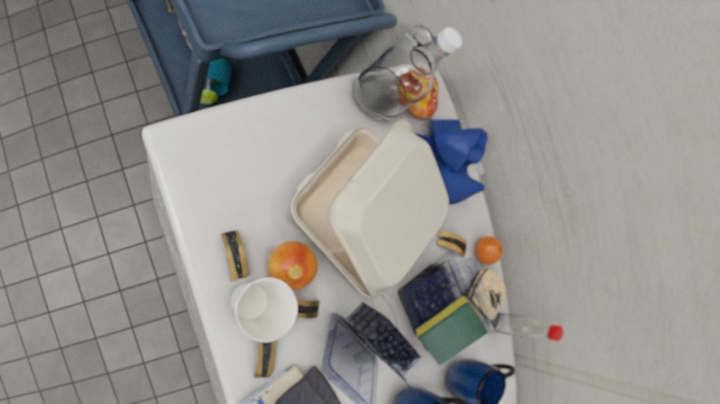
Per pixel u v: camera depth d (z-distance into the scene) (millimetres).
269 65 1358
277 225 615
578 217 446
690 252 233
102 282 1481
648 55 233
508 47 490
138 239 1484
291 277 542
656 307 297
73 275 1484
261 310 600
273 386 591
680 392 246
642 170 296
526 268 606
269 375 599
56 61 1521
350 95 621
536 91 466
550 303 547
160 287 1476
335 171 613
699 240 218
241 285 590
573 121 406
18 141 1510
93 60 1518
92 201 1494
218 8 779
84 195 1495
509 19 459
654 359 299
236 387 606
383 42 858
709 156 186
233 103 626
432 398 507
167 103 1504
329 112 621
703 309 216
